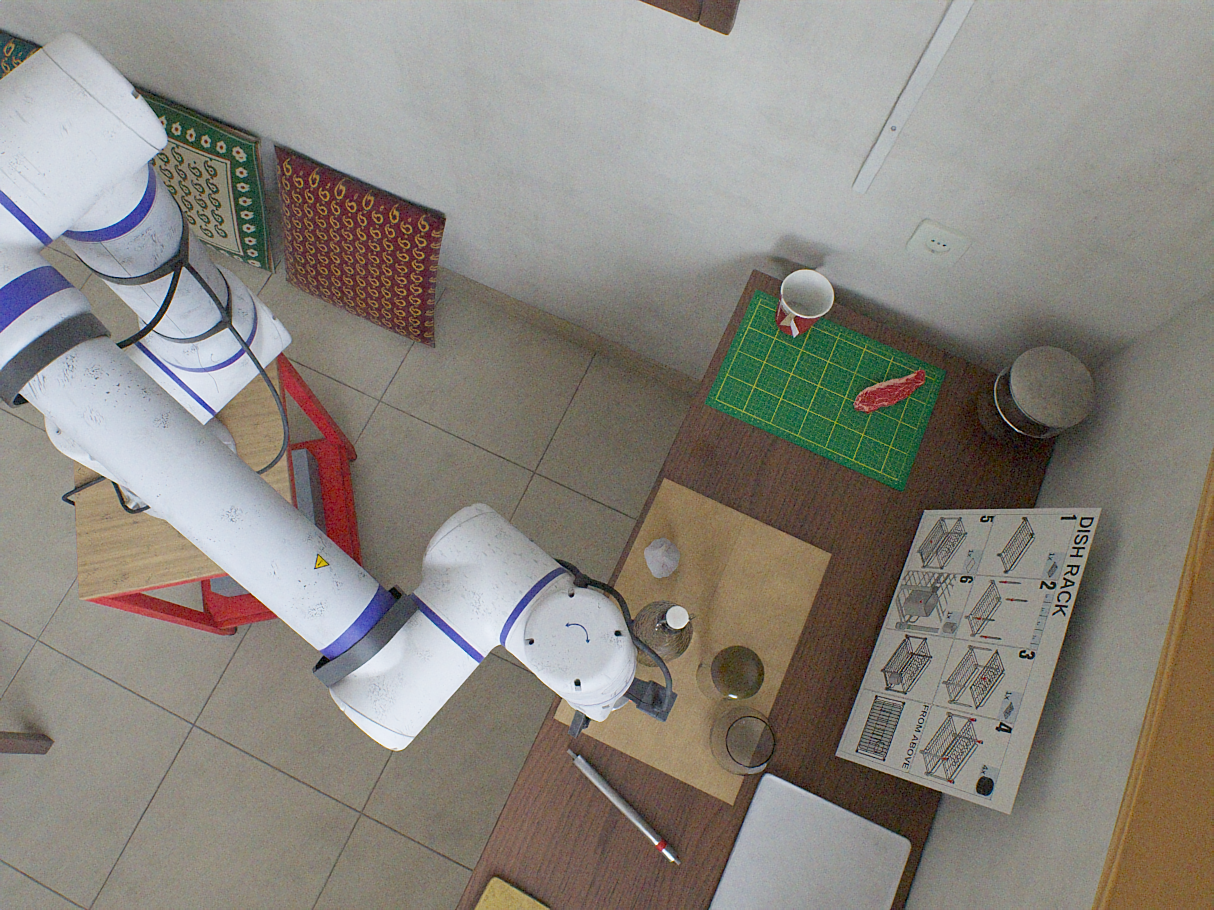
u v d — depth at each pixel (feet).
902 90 3.640
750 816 4.159
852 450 4.723
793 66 3.788
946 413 4.813
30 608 6.753
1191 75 2.997
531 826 4.128
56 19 6.411
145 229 2.801
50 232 2.417
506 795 6.460
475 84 4.917
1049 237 4.012
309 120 6.135
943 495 4.672
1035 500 4.681
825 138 4.094
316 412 6.039
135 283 3.066
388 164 6.212
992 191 3.919
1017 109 3.464
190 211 7.217
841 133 4.019
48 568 6.850
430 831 6.370
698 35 3.869
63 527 6.950
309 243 6.914
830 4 3.418
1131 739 3.021
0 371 2.305
